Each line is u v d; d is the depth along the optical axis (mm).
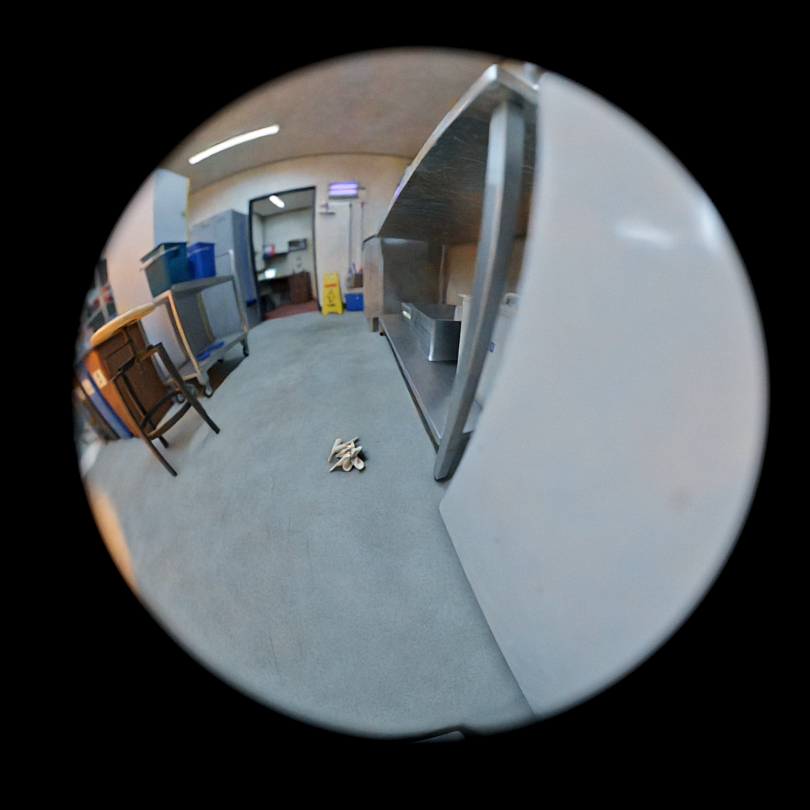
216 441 502
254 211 1678
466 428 475
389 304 1524
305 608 195
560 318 98
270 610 155
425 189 349
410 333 1069
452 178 271
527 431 145
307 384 906
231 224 903
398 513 451
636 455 55
